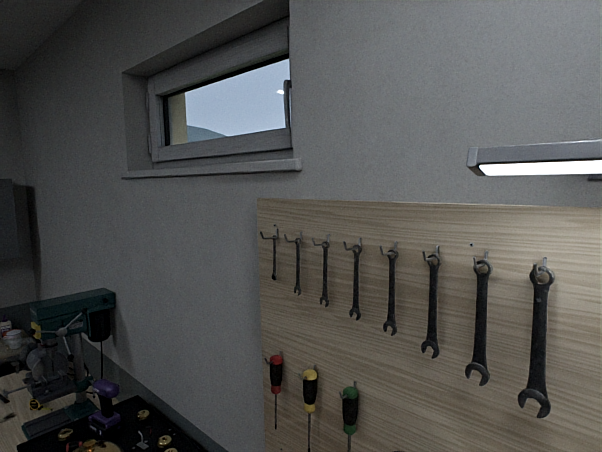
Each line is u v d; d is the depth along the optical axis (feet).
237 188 3.850
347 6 2.771
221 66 4.349
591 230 1.814
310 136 3.128
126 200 5.718
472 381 2.272
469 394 2.291
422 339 2.475
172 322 5.058
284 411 3.484
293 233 3.204
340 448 3.050
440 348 2.395
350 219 2.789
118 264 6.150
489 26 2.139
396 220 2.531
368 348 2.778
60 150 7.710
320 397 3.155
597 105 1.845
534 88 2.017
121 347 6.384
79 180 7.082
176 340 5.026
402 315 2.562
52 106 7.818
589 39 1.844
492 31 2.131
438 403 2.435
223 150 4.462
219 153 4.521
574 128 1.914
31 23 6.908
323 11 2.923
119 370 6.529
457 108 2.302
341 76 2.864
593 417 1.876
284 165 3.271
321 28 2.951
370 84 2.700
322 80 2.991
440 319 2.378
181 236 4.695
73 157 7.202
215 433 4.562
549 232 1.933
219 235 4.138
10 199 8.903
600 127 1.844
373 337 2.739
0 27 7.060
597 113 1.847
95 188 6.555
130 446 4.772
